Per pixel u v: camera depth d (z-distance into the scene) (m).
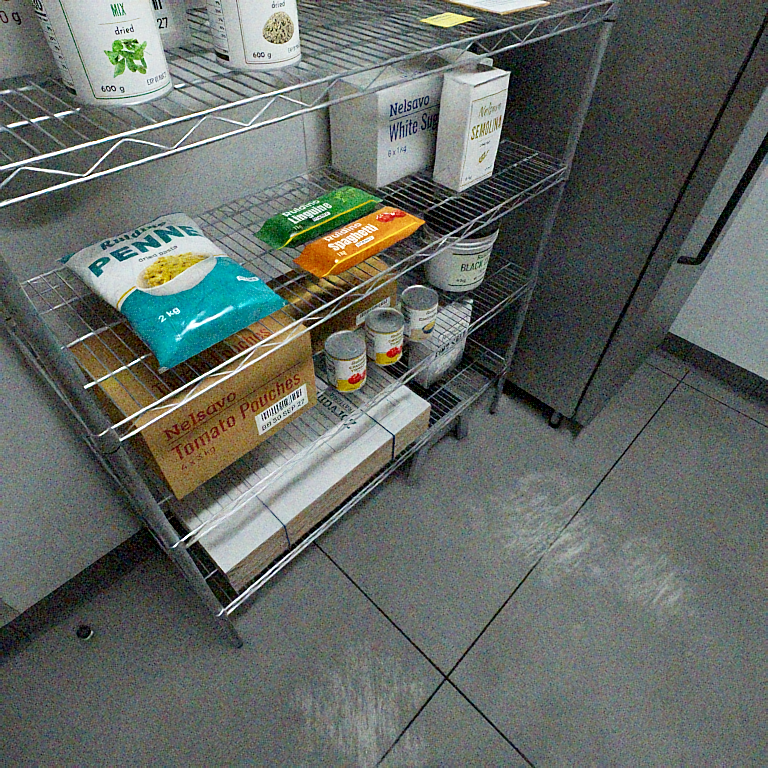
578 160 1.402
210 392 0.927
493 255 1.790
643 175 1.304
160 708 1.378
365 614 1.561
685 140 1.198
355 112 1.131
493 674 1.458
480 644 1.512
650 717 1.397
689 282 1.840
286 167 1.257
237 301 0.807
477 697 1.418
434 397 1.882
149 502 0.848
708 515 1.829
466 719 1.381
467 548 1.716
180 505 1.324
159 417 0.761
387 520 1.778
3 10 0.573
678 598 1.622
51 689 1.401
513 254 1.727
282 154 1.228
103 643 1.484
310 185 1.340
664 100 1.186
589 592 1.627
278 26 0.631
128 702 1.385
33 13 0.592
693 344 2.283
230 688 1.415
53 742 1.320
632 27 1.155
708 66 1.096
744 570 1.692
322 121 1.261
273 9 0.616
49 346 0.580
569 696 1.426
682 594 1.631
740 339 2.127
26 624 1.454
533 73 1.364
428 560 1.684
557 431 2.071
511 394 2.203
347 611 1.565
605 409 2.160
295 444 1.467
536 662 1.483
